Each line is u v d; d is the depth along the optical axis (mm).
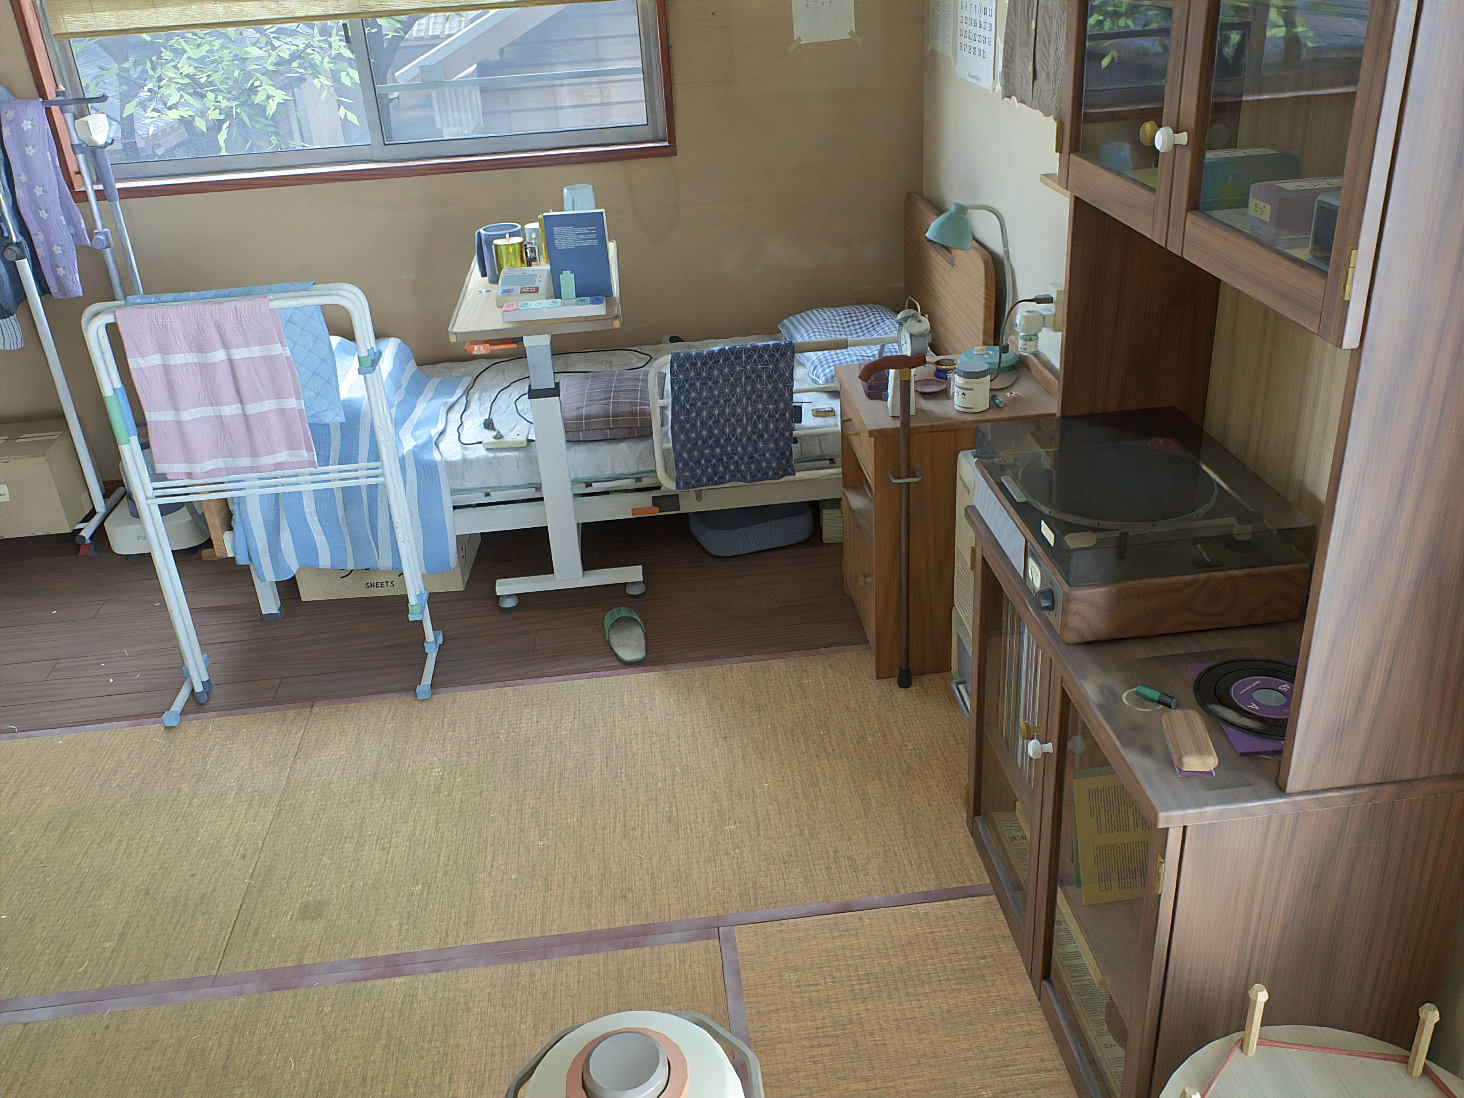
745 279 3930
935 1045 1932
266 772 2669
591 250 3001
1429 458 1180
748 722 2731
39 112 3193
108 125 3389
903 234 3917
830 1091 1868
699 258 3885
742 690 2843
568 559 3147
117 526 3557
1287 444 1737
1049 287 2699
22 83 3474
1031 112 2782
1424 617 1263
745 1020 1996
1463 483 1197
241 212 3686
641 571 3190
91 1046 2029
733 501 3234
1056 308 2674
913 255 3769
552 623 3163
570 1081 988
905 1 3613
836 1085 1877
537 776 2600
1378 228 1075
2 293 3450
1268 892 1412
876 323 3606
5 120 3191
